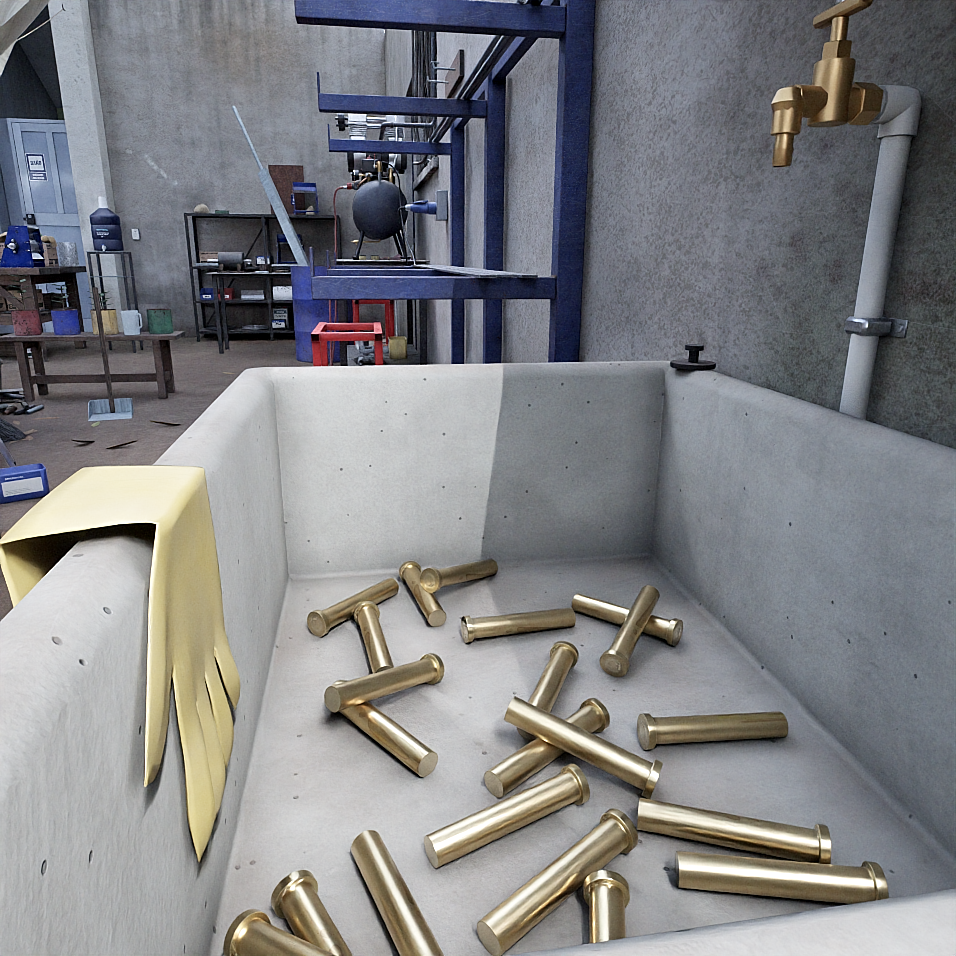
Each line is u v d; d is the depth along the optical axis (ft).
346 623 2.494
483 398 2.760
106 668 0.856
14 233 21.364
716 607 2.512
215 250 28.186
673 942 0.447
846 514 1.812
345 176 28.188
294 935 1.348
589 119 4.158
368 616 2.387
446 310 11.562
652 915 1.394
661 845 1.561
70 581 0.920
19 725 0.679
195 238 27.878
